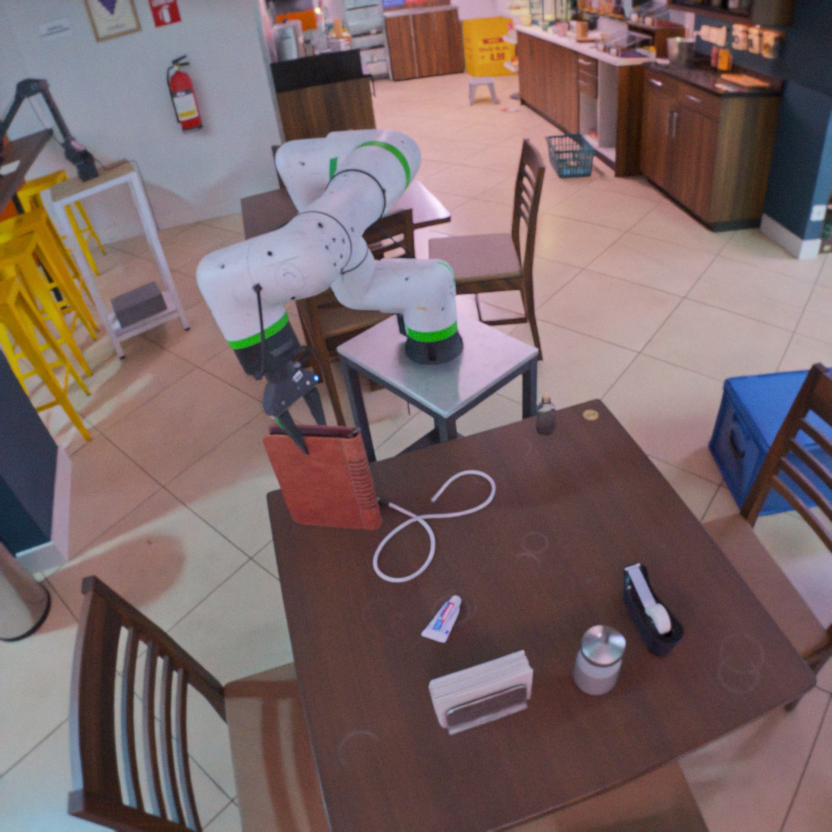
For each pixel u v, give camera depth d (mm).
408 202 2436
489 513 1186
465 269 2552
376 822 773
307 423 2632
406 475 1288
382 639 1004
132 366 3161
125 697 922
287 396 994
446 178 4742
